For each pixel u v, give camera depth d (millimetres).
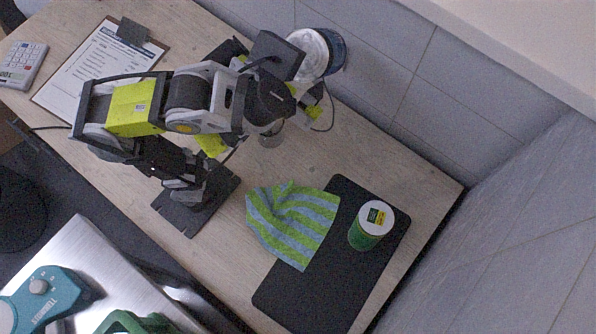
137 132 584
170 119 527
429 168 990
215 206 951
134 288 751
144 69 1092
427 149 989
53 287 704
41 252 776
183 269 1643
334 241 928
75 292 702
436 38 696
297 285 894
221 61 996
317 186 976
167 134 1028
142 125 562
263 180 983
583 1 291
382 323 833
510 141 770
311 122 642
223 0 1093
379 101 968
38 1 1712
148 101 560
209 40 1129
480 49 295
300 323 866
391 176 984
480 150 853
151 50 1114
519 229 462
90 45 1122
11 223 1511
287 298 885
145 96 566
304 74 692
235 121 526
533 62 273
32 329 681
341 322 866
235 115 524
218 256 920
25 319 686
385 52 815
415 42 737
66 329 726
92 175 990
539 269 345
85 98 598
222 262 915
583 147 449
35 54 1100
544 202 447
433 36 697
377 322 895
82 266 766
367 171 989
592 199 342
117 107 579
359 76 943
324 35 677
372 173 987
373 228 760
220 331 1374
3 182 1495
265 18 1021
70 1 1184
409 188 973
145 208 960
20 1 1725
